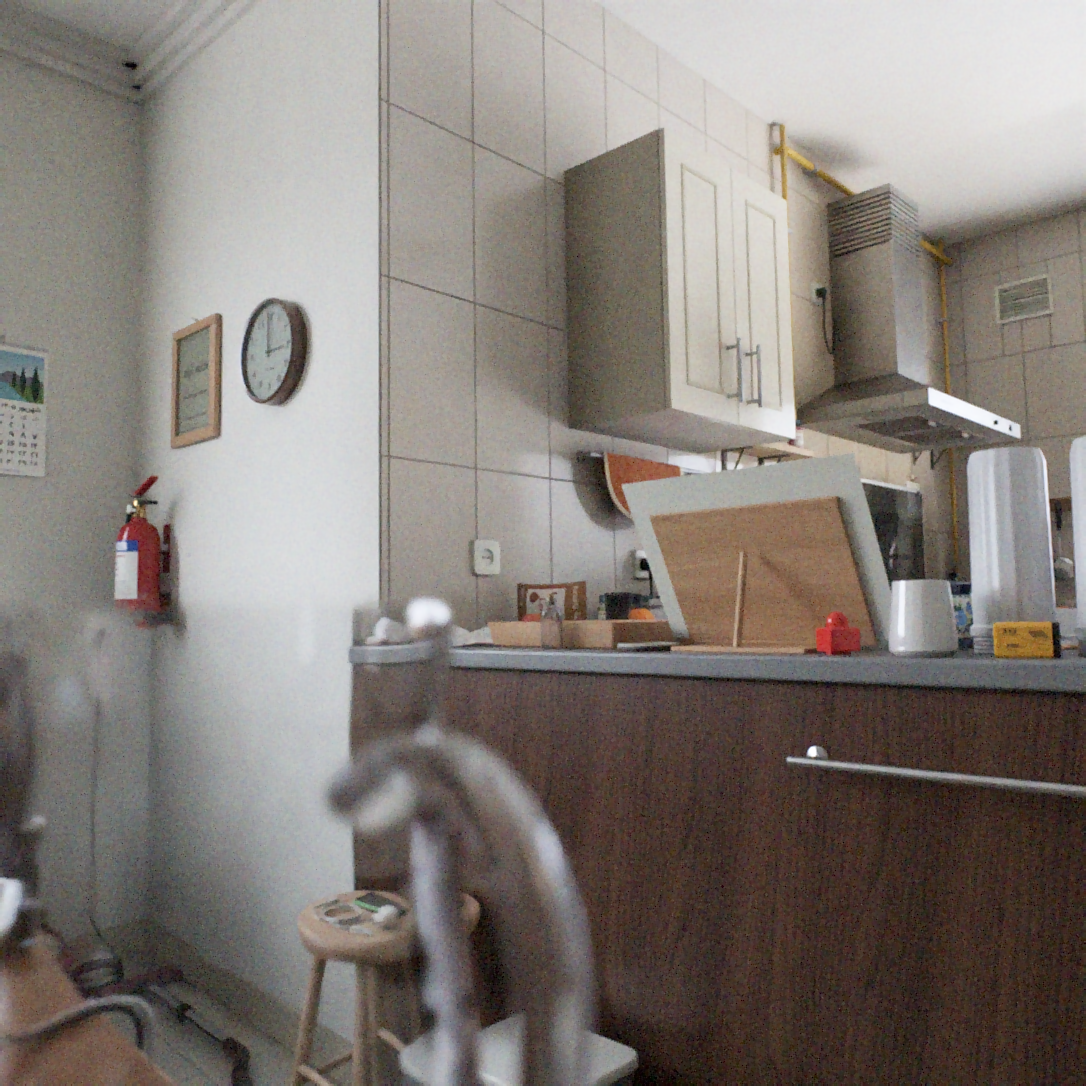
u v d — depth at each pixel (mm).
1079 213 4124
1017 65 3031
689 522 1550
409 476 2082
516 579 2301
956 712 1176
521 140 2419
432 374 2150
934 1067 1173
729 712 1401
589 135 2623
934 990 1178
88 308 2824
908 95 3198
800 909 1307
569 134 2560
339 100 2206
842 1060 1255
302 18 2339
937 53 2959
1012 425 3618
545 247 2459
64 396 2758
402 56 2148
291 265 2319
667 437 2625
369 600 2031
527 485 2350
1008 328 4304
